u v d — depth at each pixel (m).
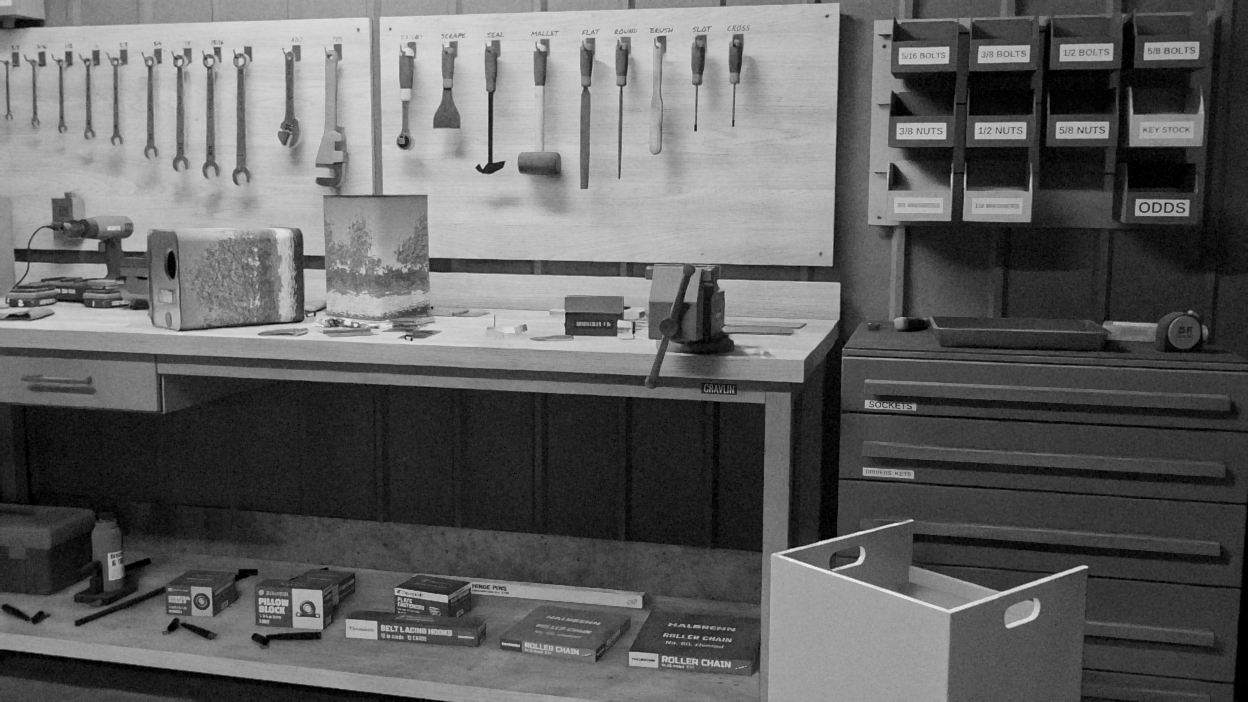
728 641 2.782
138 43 3.389
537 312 3.142
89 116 3.402
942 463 2.444
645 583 3.230
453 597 2.994
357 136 3.259
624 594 3.106
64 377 2.773
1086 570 2.100
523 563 3.311
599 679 2.649
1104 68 2.576
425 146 3.214
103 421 3.611
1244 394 2.290
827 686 2.079
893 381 2.437
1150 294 2.850
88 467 3.643
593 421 3.230
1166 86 2.770
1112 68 2.572
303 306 2.859
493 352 2.463
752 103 2.988
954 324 2.700
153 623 2.971
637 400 3.192
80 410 3.627
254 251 2.766
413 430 3.363
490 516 3.336
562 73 3.098
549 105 3.117
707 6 3.026
